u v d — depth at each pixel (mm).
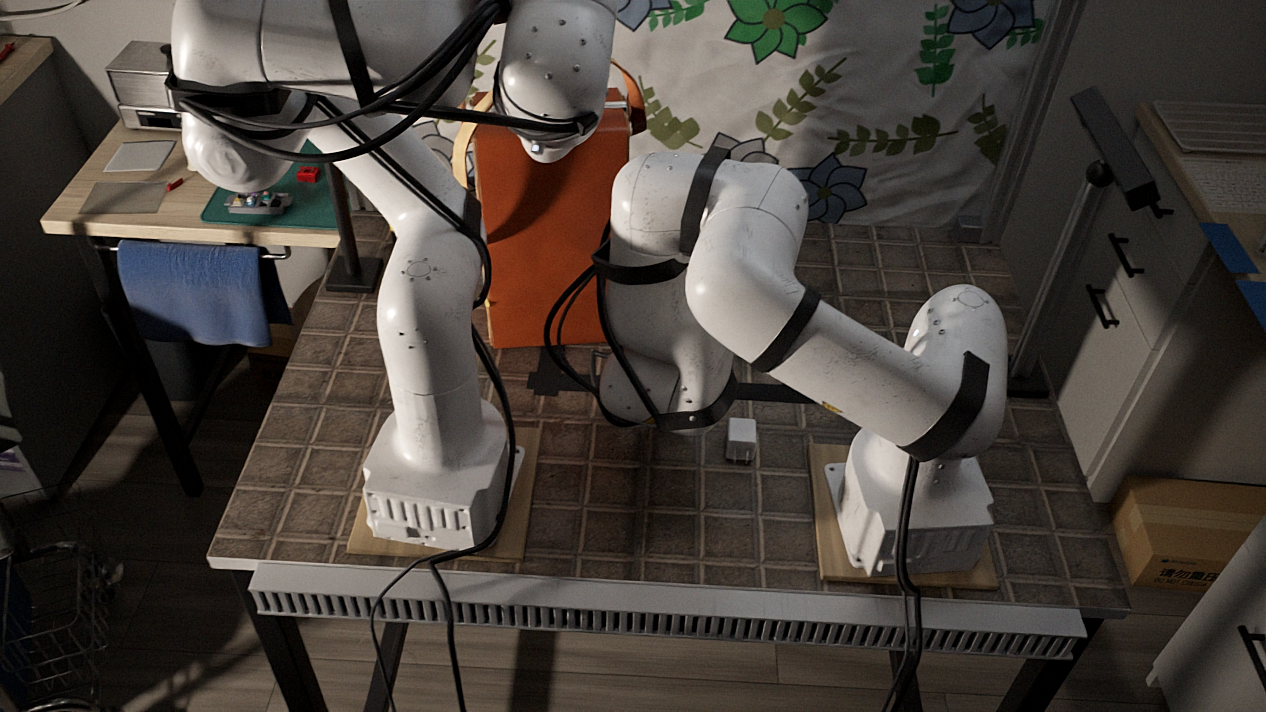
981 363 779
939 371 753
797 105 1278
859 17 1195
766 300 734
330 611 975
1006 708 1157
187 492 2091
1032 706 1118
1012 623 951
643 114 1028
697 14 1202
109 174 1660
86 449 2188
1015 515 1040
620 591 962
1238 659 1563
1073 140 2030
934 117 1281
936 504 941
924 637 958
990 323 819
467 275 869
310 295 1883
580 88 672
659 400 970
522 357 1186
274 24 661
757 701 1815
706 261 751
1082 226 1029
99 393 2219
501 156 1008
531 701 1801
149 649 1850
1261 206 1703
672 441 1099
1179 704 1722
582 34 670
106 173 1662
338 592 951
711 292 744
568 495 1040
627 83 1001
